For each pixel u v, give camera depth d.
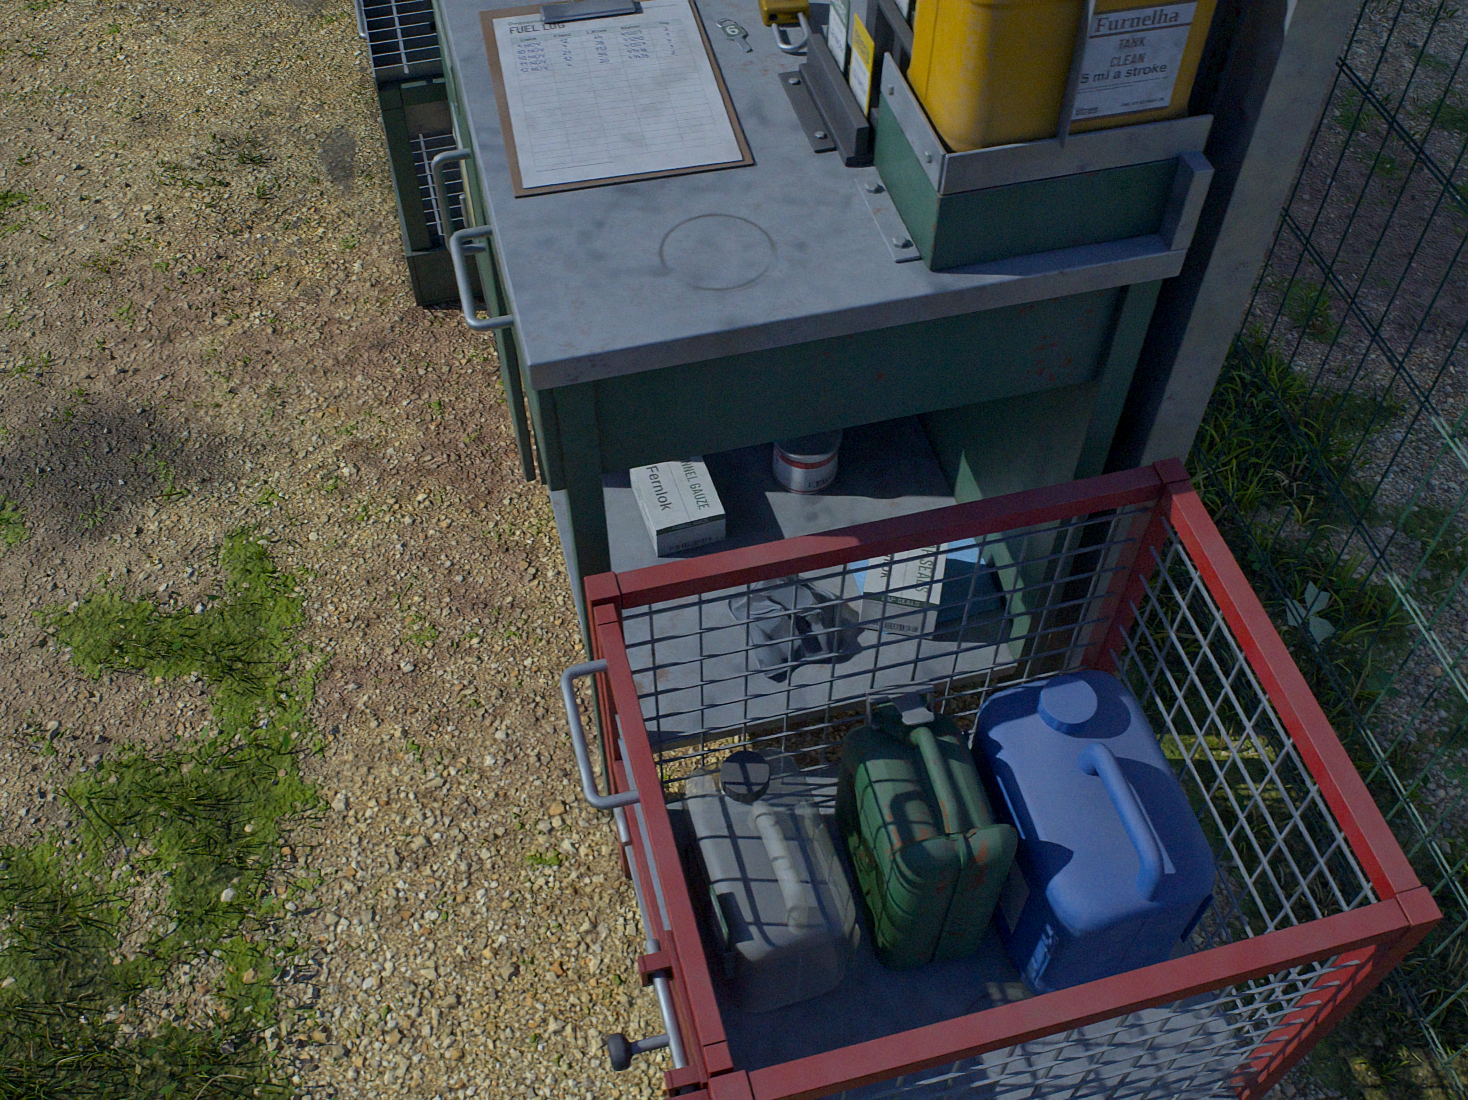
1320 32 1.153
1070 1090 1.559
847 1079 1.089
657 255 1.295
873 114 1.342
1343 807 1.236
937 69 1.186
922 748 1.474
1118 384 1.450
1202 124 1.224
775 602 1.885
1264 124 1.218
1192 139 1.235
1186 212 1.265
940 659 1.866
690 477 1.974
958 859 1.419
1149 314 1.377
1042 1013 1.119
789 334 1.261
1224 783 1.474
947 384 1.402
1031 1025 1.114
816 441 1.987
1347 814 1.231
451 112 2.068
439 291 2.477
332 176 2.716
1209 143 1.296
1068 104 1.170
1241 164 1.251
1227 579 1.376
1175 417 1.519
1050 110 1.183
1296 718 1.286
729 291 1.266
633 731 1.276
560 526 1.998
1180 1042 1.310
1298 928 1.161
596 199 1.343
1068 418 1.584
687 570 1.382
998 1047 1.123
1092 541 1.738
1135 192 1.266
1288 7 1.135
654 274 1.279
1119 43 1.145
